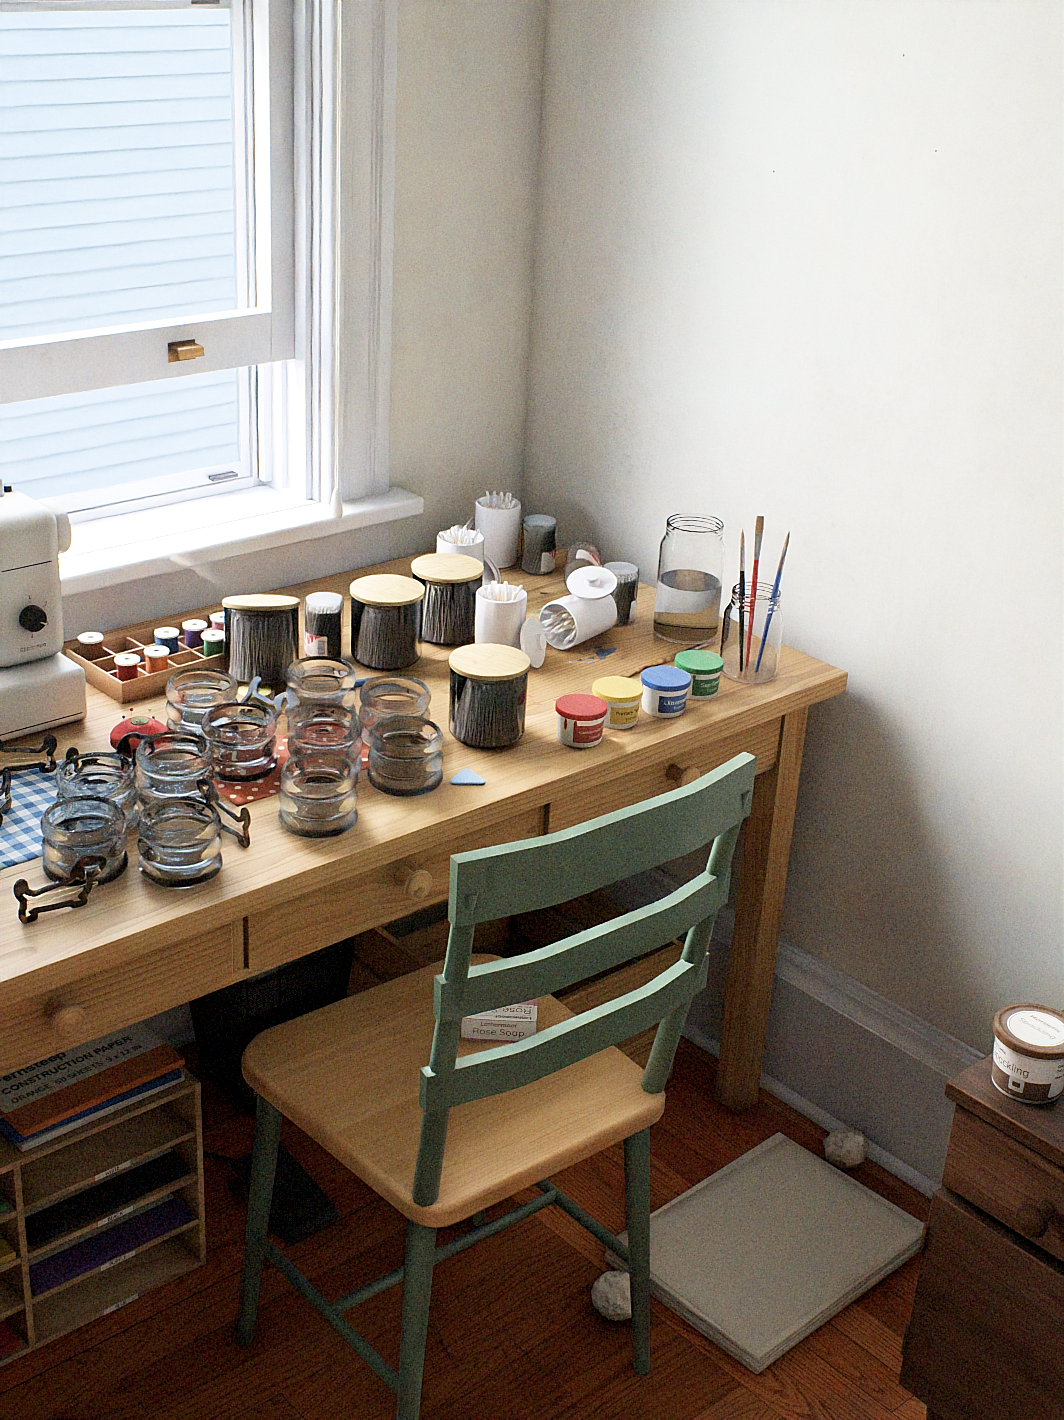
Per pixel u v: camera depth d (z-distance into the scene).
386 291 2.661
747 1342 2.348
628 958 1.889
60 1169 2.287
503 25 2.658
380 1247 2.516
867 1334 2.413
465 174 2.708
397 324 2.723
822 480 2.523
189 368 2.565
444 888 2.195
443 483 2.897
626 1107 2.099
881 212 2.338
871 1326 2.427
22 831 2.020
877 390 2.413
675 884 2.958
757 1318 2.387
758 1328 2.371
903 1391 2.326
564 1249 2.531
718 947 2.901
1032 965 2.456
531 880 1.729
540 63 2.728
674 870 2.964
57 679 2.222
